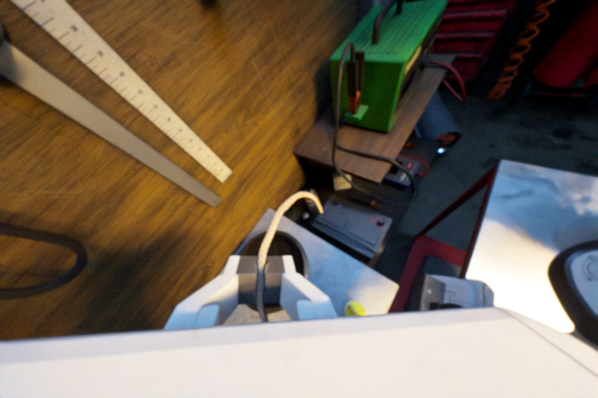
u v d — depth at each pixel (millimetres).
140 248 381
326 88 659
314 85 599
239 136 455
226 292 72
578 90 1342
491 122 1535
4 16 179
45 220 259
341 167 567
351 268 521
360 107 529
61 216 270
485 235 467
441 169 1477
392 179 838
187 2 277
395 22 462
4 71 187
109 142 276
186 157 375
